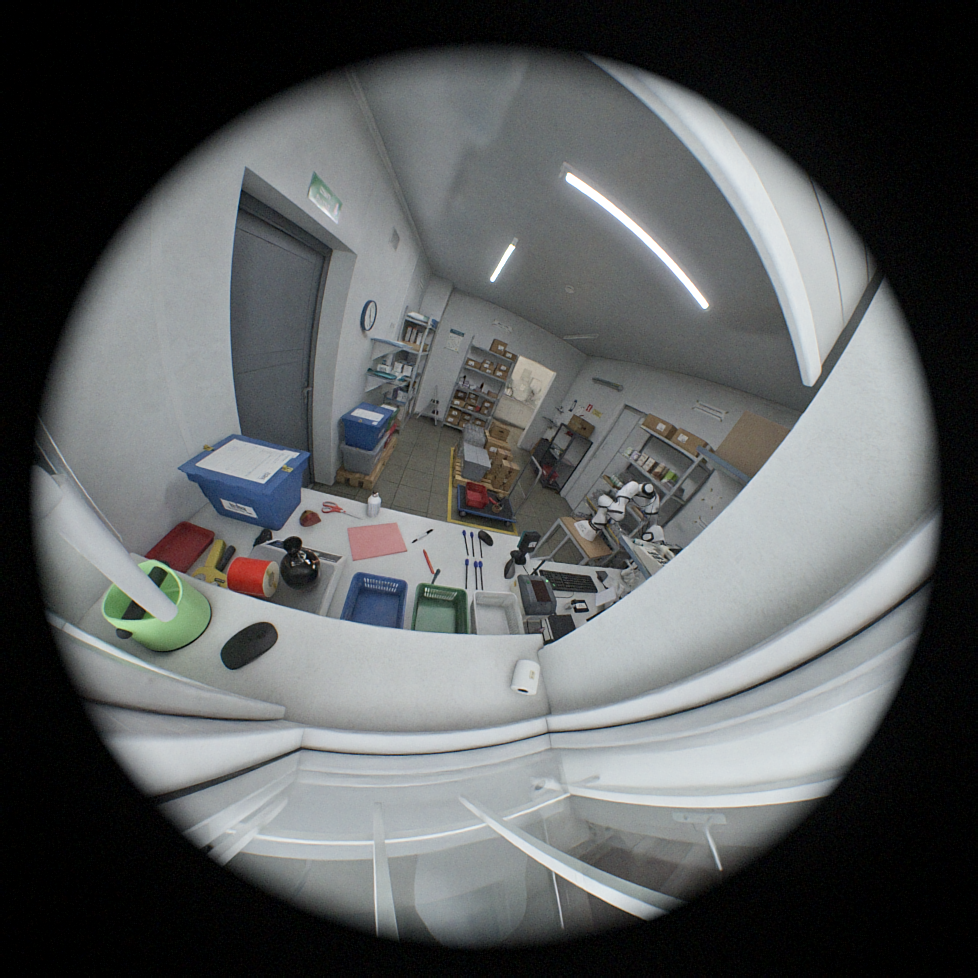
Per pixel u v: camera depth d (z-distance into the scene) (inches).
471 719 12.45
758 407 51.13
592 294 63.98
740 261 18.31
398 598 28.20
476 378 172.16
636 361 109.42
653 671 9.11
